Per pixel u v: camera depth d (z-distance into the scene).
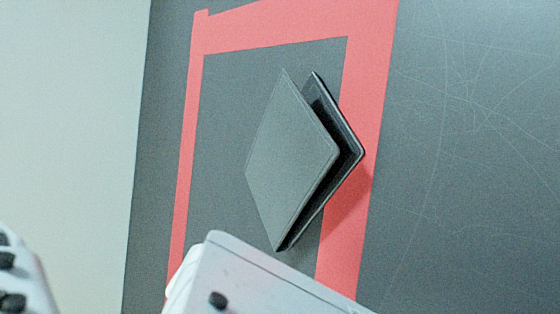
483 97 0.203
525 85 0.187
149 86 0.627
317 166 0.267
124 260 0.678
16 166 0.586
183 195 0.498
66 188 0.621
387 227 0.246
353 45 0.277
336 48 0.291
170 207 0.531
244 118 0.390
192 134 0.486
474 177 0.204
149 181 0.603
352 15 0.279
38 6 0.574
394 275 0.240
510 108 0.192
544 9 0.182
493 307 0.193
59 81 0.599
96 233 0.651
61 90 0.601
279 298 0.111
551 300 0.174
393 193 0.244
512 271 0.187
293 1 0.335
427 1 0.232
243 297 0.101
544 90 0.180
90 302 0.660
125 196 0.665
